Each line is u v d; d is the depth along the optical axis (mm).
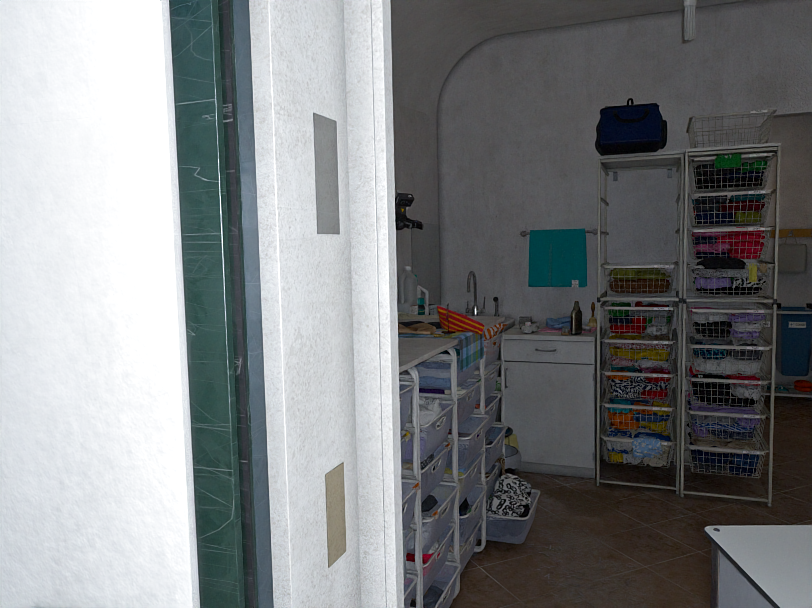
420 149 4265
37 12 500
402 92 3934
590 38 4188
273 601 580
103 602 530
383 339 674
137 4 467
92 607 535
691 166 3551
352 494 687
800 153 5730
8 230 531
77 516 532
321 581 625
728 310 3392
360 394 689
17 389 543
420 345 2375
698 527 3230
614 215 4232
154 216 478
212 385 480
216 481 486
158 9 461
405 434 2042
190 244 475
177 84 467
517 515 2999
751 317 3391
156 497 501
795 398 5828
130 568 517
